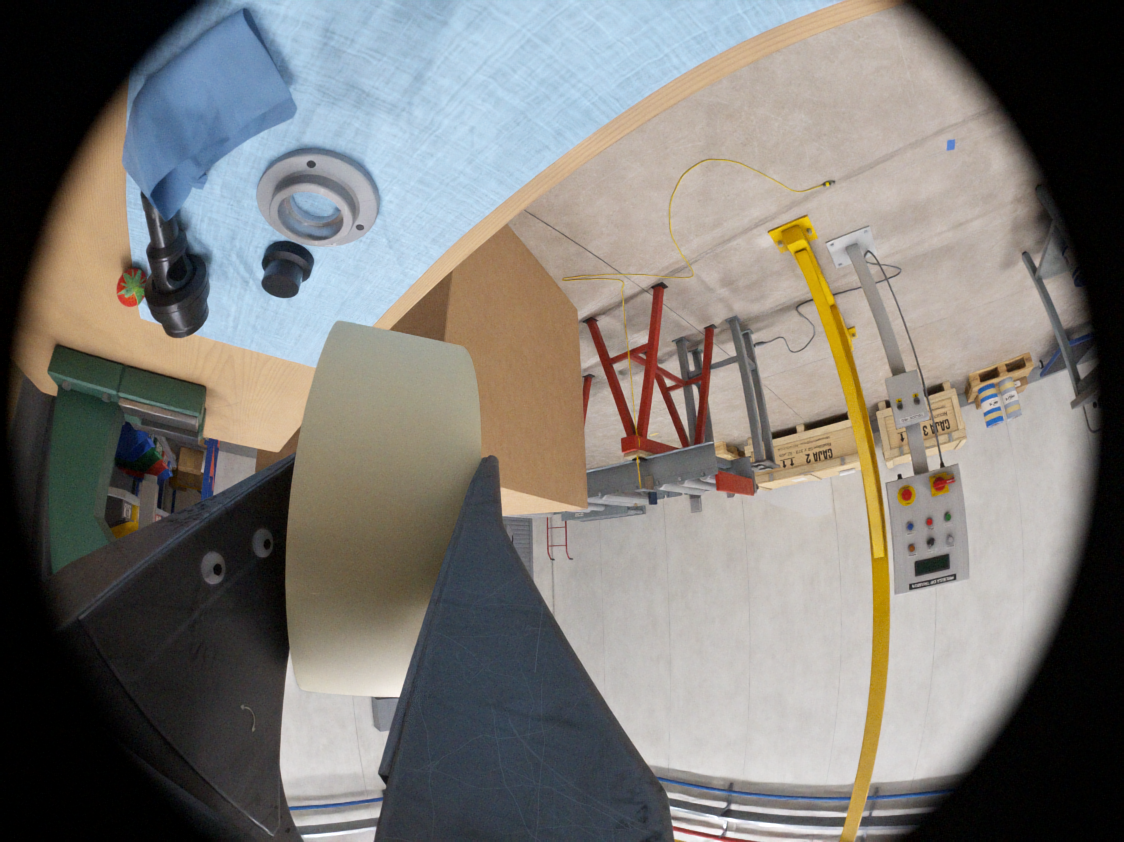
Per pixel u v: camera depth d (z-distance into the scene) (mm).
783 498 4477
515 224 1423
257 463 1273
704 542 5098
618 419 3564
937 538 958
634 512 5341
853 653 3352
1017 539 2239
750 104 892
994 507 2553
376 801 3499
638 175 1205
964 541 876
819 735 3244
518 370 1323
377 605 73
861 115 815
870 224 1269
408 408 86
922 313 1820
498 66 167
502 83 178
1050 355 2026
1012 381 2237
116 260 226
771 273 1663
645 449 1691
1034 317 1560
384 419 82
